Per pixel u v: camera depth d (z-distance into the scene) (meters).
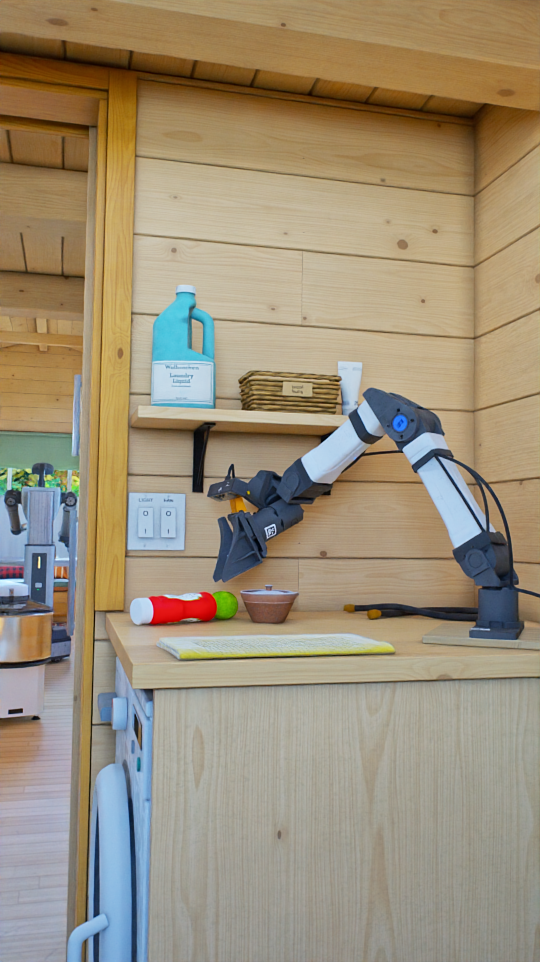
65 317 3.327
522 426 1.720
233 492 1.541
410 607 1.682
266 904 1.103
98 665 1.695
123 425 1.719
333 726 1.139
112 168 1.743
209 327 1.675
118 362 1.724
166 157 1.787
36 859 2.761
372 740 1.151
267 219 1.833
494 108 1.873
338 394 1.700
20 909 2.399
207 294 1.792
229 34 1.410
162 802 1.079
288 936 1.108
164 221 1.778
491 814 1.187
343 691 1.145
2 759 3.940
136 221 1.764
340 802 1.135
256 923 1.099
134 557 1.727
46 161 2.238
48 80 1.723
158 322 1.651
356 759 1.144
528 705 1.210
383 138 1.910
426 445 1.427
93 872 1.535
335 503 1.834
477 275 1.929
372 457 1.861
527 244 1.722
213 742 1.099
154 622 1.493
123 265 1.738
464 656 1.178
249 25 1.384
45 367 10.344
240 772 1.105
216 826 1.094
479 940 1.172
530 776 1.204
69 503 7.054
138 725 1.171
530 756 1.206
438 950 1.157
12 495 6.919
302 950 1.112
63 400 10.374
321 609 1.813
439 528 1.889
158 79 1.793
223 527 1.611
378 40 1.426
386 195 1.904
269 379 1.661
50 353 10.368
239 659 1.113
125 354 1.728
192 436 1.767
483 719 1.192
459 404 1.918
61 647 6.770
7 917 2.349
